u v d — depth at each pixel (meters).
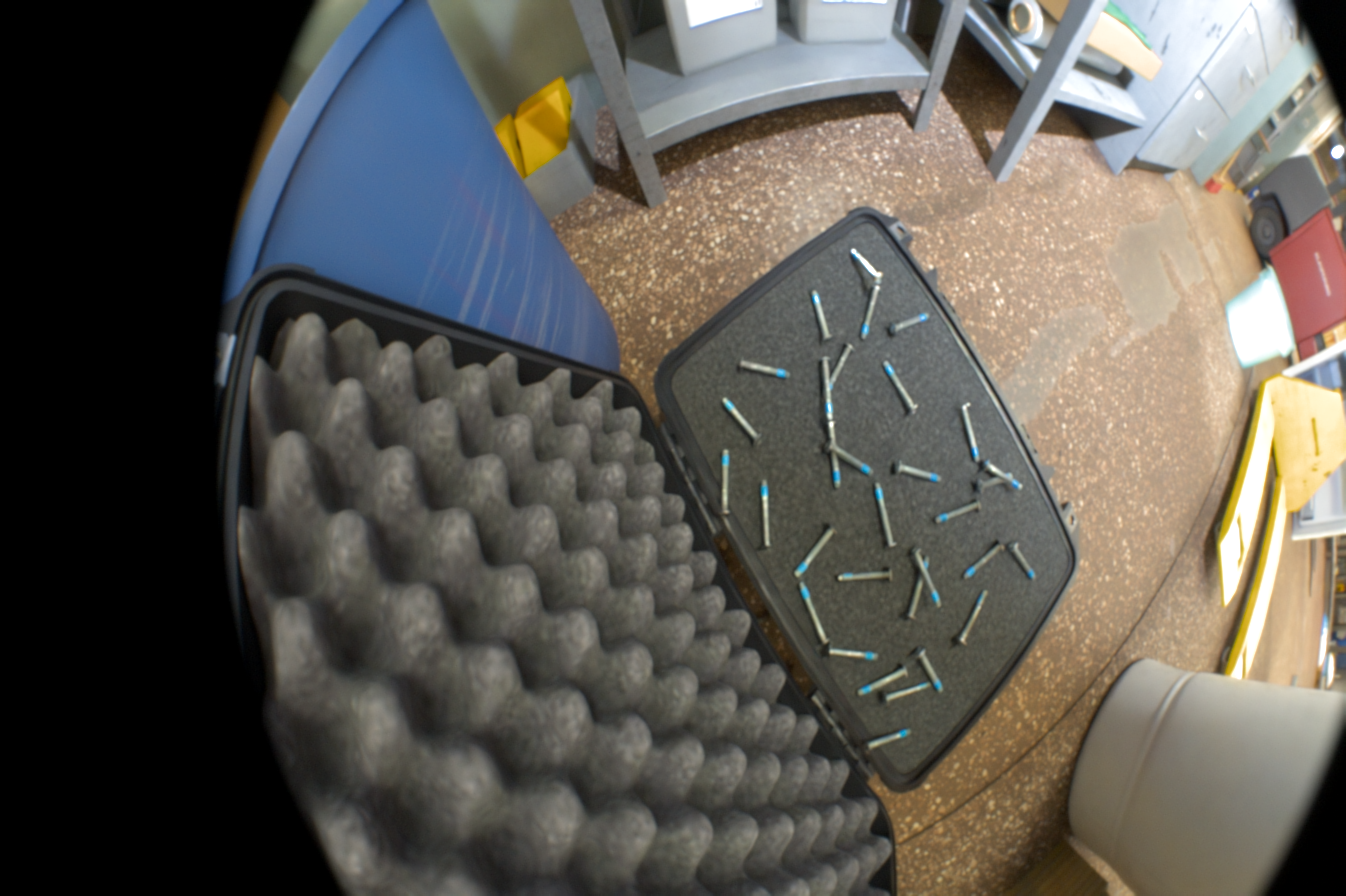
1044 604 0.293
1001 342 0.482
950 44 0.392
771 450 0.314
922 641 0.286
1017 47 0.401
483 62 0.303
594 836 0.074
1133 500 0.443
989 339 0.482
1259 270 0.846
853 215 0.361
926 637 0.286
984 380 0.336
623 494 0.217
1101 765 0.290
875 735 0.267
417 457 0.079
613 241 0.490
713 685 0.187
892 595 0.293
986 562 0.301
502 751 0.069
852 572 0.296
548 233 0.263
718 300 0.473
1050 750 0.358
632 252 0.486
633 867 0.075
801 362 0.331
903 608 0.291
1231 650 0.333
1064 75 0.318
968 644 0.285
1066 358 0.486
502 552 0.118
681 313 0.467
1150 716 0.256
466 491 0.103
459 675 0.065
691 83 0.418
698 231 0.495
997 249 0.519
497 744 0.068
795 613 0.288
